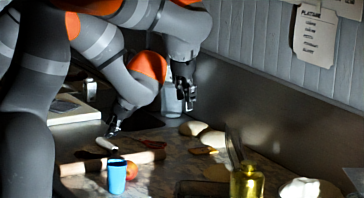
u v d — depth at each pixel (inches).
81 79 149.95
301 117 105.93
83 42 91.44
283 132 109.67
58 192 104.31
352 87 99.43
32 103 75.70
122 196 97.96
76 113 125.67
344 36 99.66
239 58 119.99
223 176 103.27
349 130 98.14
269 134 112.52
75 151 109.44
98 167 104.82
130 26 78.91
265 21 113.37
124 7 75.65
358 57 97.92
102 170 105.99
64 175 102.61
